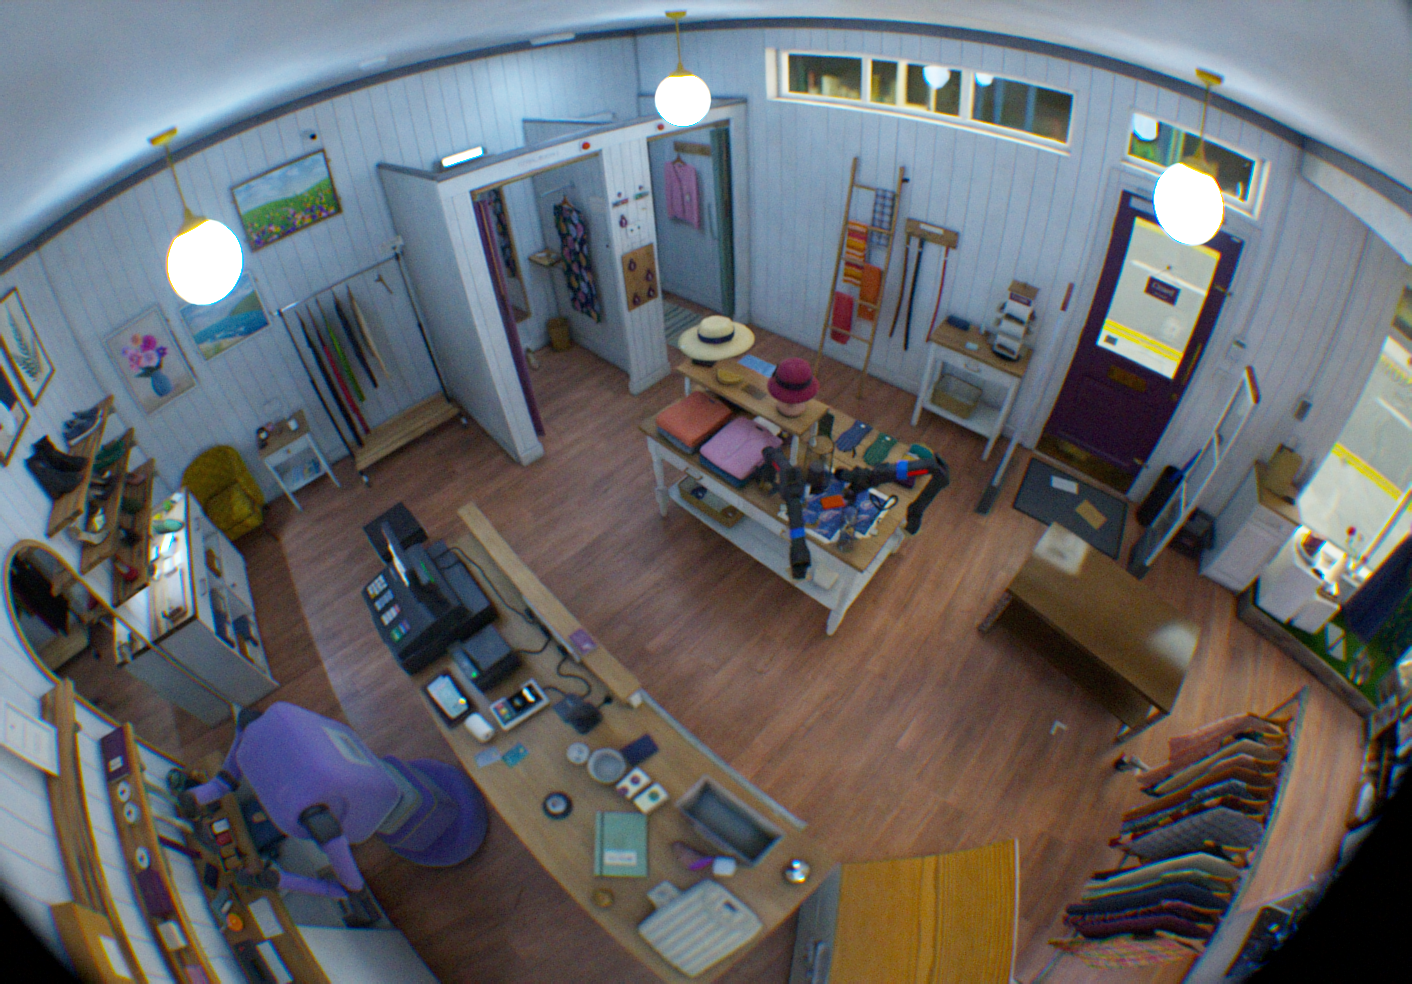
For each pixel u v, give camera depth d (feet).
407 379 13.562
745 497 7.754
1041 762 5.246
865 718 6.737
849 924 2.803
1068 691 6.085
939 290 11.041
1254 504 5.452
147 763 2.987
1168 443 7.795
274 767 3.271
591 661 4.863
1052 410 10.084
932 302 11.529
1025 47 7.048
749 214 14.573
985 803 5.022
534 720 4.716
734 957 2.490
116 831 1.536
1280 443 5.359
